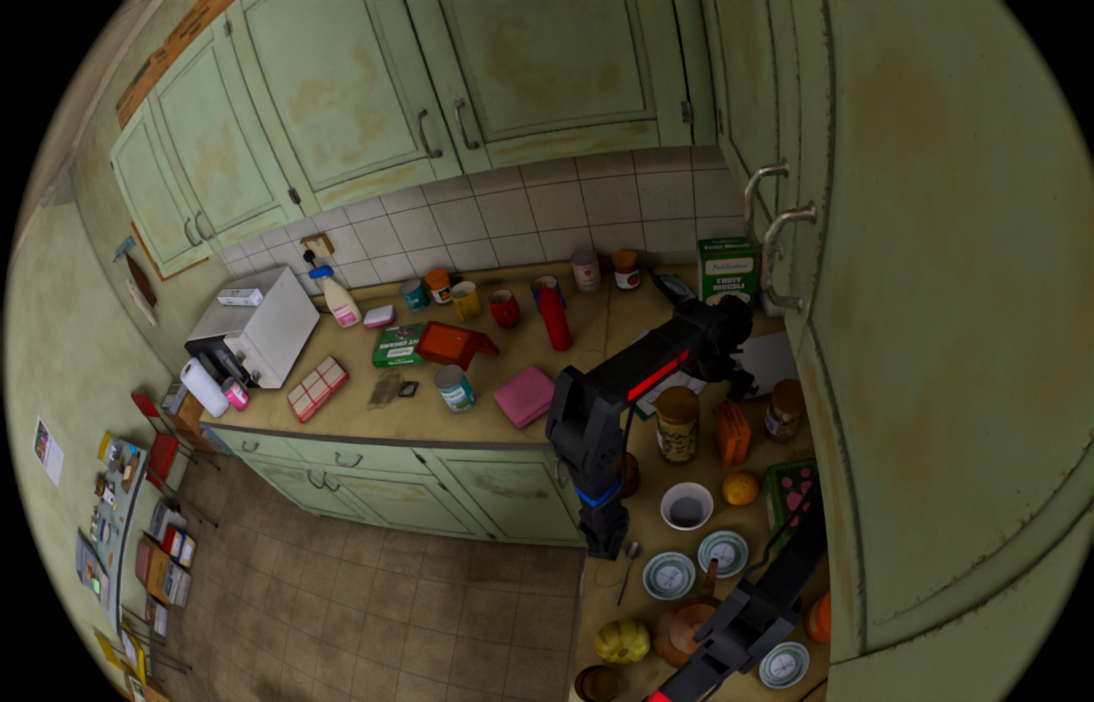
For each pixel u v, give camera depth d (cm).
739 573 73.5
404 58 67.9
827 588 65.7
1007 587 5.9
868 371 23.2
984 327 10.6
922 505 15.1
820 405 32.9
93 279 154.5
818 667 55.1
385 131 80.3
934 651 9.3
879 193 18.8
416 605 165.0
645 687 62.4
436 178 88.3
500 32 64.1
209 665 134.0
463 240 138.5
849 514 24.7
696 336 61.5
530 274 144.1
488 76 71.0
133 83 56.7
